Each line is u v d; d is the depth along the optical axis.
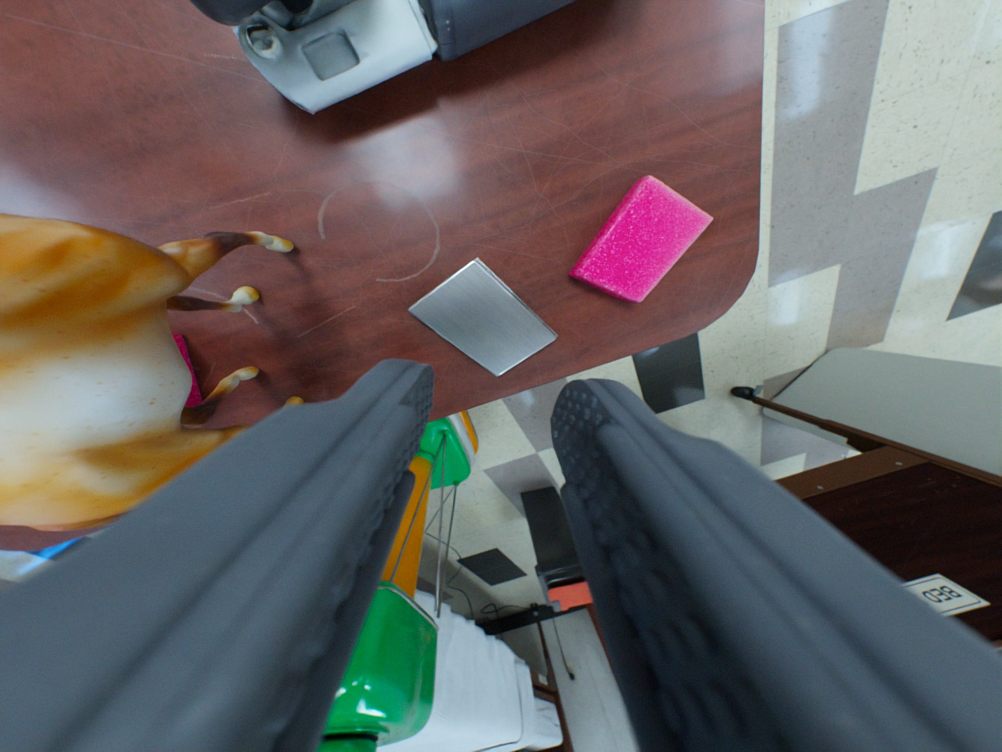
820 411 1.089
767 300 0.992
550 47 0.122
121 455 0.079
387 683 0.296
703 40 0.127
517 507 1.427
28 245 0.057
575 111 0.134
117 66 0.109
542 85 0.128
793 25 0.629
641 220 0.151
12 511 0.067
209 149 0.124
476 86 0.125
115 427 0.076
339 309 0.166
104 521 0.097
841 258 0.946
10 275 0.056
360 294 0.163
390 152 0.133
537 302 0.180
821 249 0.919
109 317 0.072
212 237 0.100
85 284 0.065
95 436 0.073
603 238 0.153
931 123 0.770
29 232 0.058
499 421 1.115
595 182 0.150
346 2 0.098
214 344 0.167
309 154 0.129
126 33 0.105
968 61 0.708
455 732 0.874
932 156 0.815
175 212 0.133
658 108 0.137
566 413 0.060
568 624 1.950
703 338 1.040
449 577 1.702
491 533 1.517
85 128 0.116
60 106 0.112
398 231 0.150
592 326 0.194
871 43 0.664
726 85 0.136
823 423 0.892
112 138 0.118
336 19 0.098
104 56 0.107
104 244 0.067
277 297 0.158
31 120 0.113
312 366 0.182
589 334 0.197
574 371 0.212
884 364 0.987
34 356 0.062
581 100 0.132
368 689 0.278
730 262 0.184
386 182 0.138
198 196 0.131
